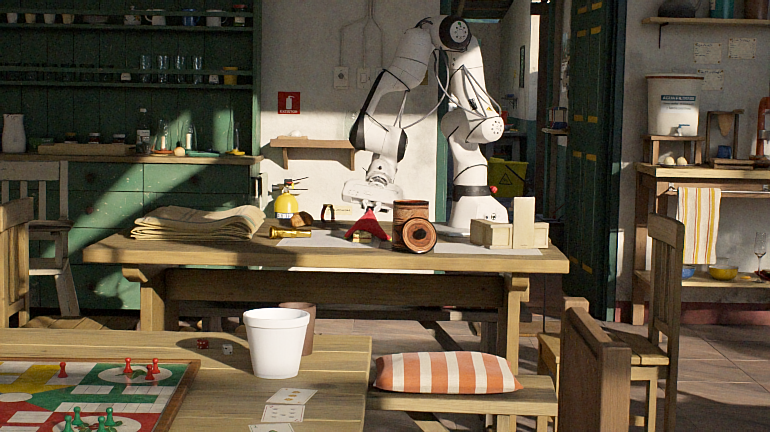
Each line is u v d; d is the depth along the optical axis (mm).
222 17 6297
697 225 5748
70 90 6342
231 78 6196
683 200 5739
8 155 5903
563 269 3240
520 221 3423
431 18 3786
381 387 2978
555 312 6713
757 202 6383
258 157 6127
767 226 6396
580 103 7014
